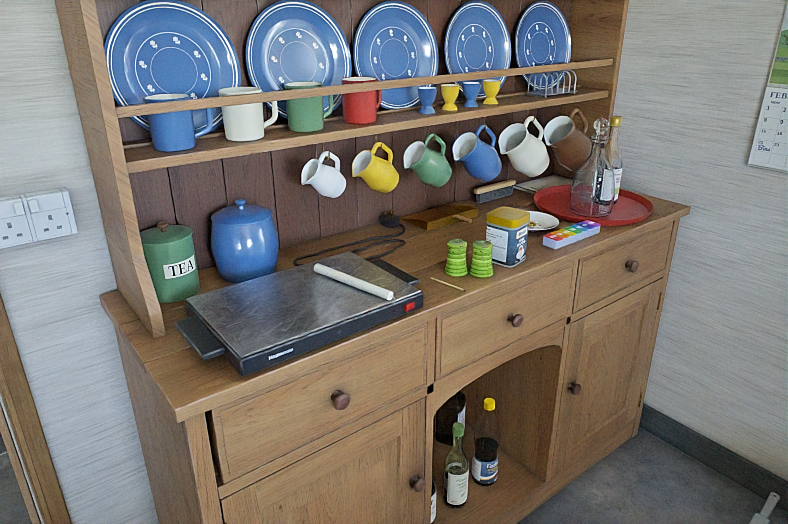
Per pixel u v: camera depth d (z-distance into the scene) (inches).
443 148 57.20
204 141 45.04
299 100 46.79
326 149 56.47
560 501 70.94
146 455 53.31
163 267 45.27
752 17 59.79
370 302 42.84
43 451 49.31
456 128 66.24
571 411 67.28
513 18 66.36
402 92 58.37
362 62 54.92
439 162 55.69
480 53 63.91
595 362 67.26
